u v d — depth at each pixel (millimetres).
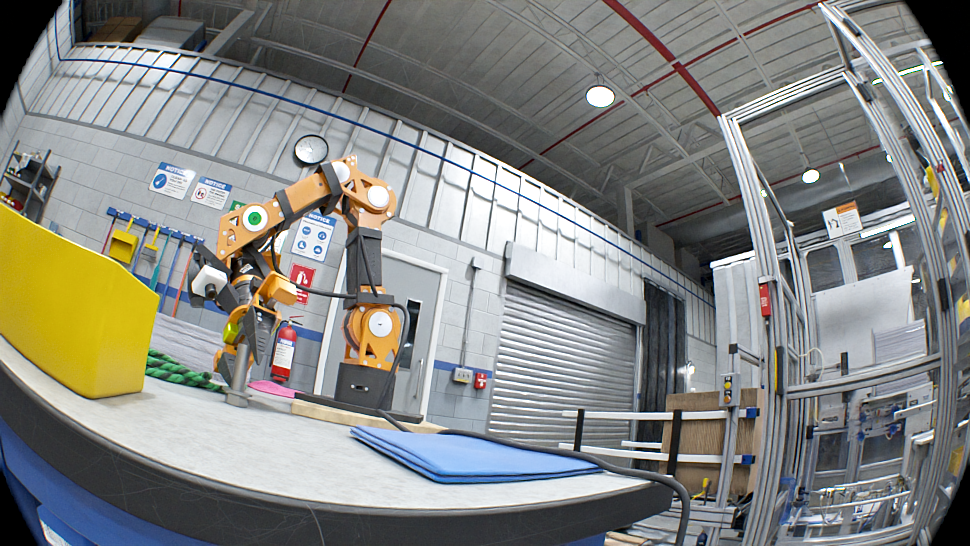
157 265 1870
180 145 2115
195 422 162
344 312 2713
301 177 2733
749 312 3763
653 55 4075
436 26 4208
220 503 89
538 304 3974
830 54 2385
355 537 115
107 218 1629
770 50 3063
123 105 1681
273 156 2632
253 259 421
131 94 1728
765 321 1026
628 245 5136
